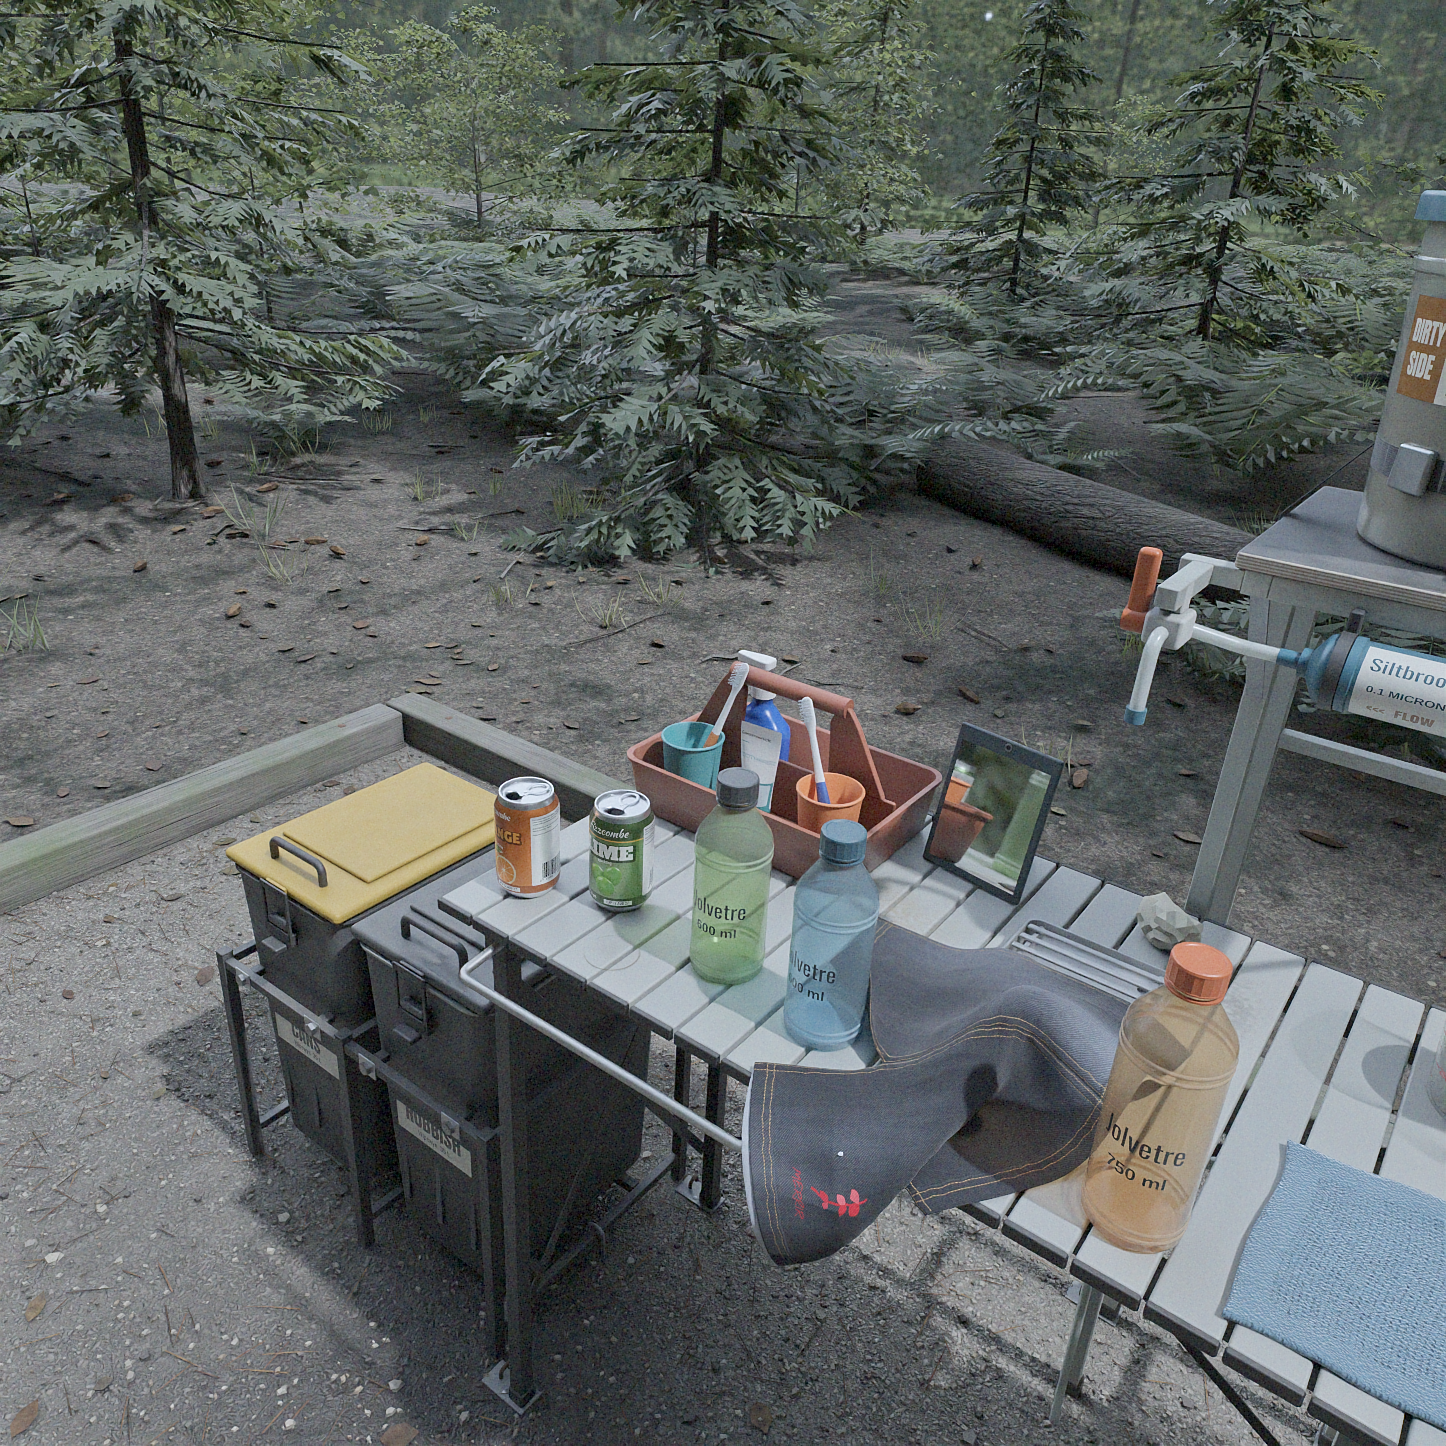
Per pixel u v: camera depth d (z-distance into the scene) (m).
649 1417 1.532
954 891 1.248
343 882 1.588
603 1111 1.522
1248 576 0.973
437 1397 1.543
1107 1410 1.575
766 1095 0.962
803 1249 0.938
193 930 2.414
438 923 1.509
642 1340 1.629
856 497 5.069
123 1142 1.904
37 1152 1.879
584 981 1.083
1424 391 0.921
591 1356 1.604
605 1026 1.614
